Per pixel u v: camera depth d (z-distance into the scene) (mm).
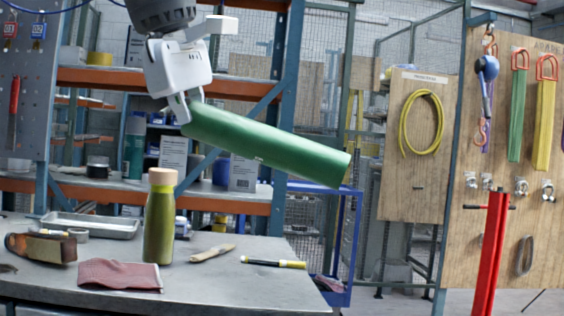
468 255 3026
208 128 854
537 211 3062
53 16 1502
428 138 4151
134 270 1103
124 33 6281
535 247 3077
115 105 5730
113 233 1393
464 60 2958
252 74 4047
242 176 1803
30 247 1087
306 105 4074
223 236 1602
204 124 854
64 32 1899
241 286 1112
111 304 955
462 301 4341
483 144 2782
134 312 961
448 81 4140
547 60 3008
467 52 2945
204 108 862
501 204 2309
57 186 1631
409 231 4856
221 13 824
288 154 846
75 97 3847
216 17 800
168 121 6416
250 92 1687
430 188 4180
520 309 4160
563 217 3089
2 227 1345
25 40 1496
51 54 1510
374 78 4128
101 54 1902
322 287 3568
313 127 4078
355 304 4087
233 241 1547
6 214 1519
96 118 6312
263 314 988
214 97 2105
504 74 2980
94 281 969
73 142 3912
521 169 3030
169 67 779
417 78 4109
